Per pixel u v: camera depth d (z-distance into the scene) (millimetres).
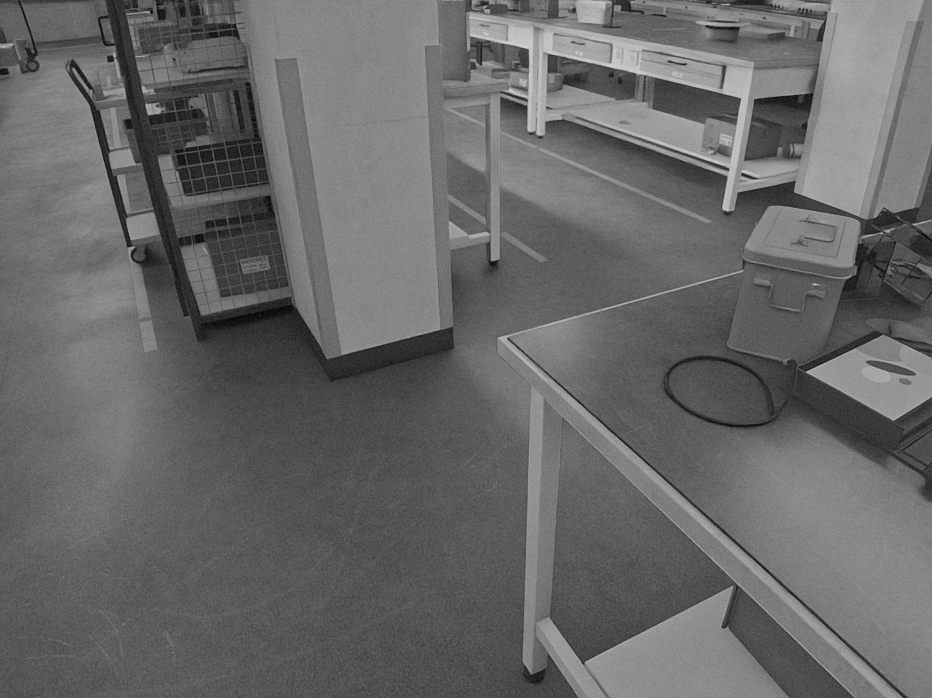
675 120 5106
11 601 1642
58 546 1806
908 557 657
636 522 1862
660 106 6421
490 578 1706
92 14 12709
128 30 2116
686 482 759
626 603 1637
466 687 1459
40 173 4981
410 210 2299
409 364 2574
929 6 3002
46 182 4763
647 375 945
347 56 1969
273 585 1698
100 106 2955
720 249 3471
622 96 6845
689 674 1246
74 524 1878
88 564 1754
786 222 991
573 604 1637
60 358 2652
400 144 2172
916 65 3158
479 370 2531
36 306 3052
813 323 921
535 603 1319
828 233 954
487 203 3195
